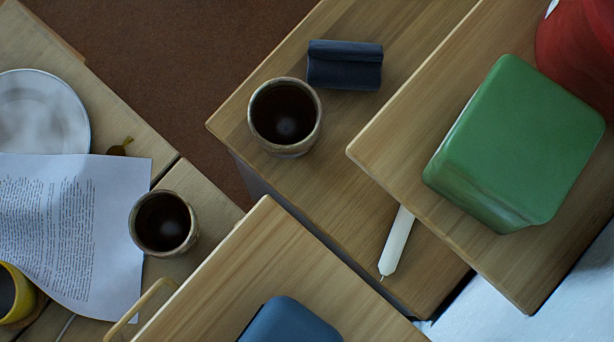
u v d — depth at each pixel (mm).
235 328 617
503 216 565
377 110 1069
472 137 520
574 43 557
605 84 558
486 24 649
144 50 1957
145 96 1941
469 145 519
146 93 1942
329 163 1059
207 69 1950
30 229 1149
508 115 522
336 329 617
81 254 1152
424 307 1035
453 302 1035
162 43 1959
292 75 1075
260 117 1012
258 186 1330
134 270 1143
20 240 1153
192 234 1056
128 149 1173
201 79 1947
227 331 616
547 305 608
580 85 587
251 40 1960
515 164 518
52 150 1167
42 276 1137
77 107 1163
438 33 1083
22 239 1153
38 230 1150
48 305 1144
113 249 1153
